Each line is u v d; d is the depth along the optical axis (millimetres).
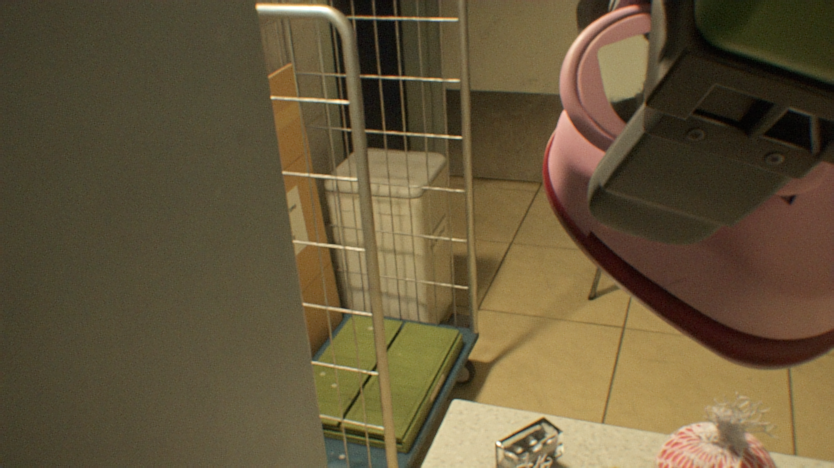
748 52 163
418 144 3326
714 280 259
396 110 4043
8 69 281
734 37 160
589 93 244
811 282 246
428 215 2079
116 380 352
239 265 438
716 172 204
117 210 341
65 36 304
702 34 165
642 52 246
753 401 1985
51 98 301
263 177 452
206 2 385
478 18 2949
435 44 3103
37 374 308
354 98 1255
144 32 346
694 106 179
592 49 249
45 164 301
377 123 3893
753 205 213
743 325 270
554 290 2485
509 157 3164
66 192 313
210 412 426
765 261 243
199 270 403
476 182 3222
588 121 240
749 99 180
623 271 289
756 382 2047
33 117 294
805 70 164
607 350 2202
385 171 2088
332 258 2366
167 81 364
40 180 300
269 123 458
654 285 287
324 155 2247
